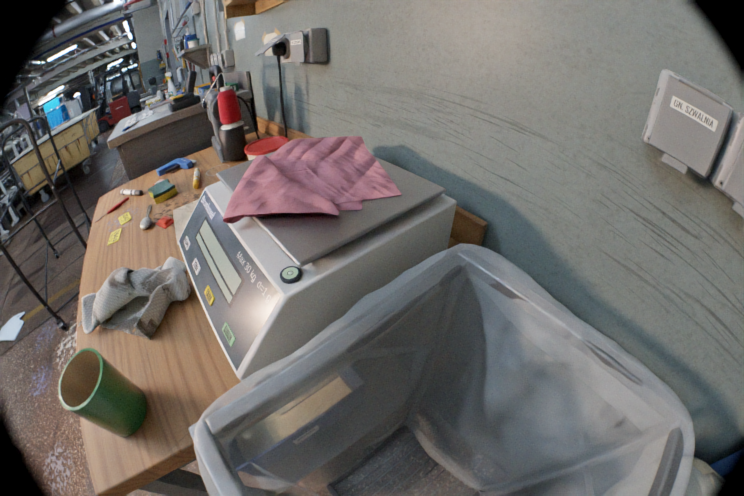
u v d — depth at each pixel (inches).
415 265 15.85
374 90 19.79
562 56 9.40
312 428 27.13
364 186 14.48
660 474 5.56
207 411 10.71
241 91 36.91
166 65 124.49
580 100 9.96
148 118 31.91
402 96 18.16
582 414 17.47
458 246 19.61
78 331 12.60
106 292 12.84
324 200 12.60
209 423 7.73
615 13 6.28
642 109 7.83
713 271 7.47
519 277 17.91
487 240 18.75
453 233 19.90
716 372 7.85
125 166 30.06
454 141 16.97
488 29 11.23
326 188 14.29
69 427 27.42
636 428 13.39
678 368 10.09
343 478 30.35
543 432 22.07
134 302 14.84
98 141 201.59
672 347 10.28
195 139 36.03
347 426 30.81
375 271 13.36
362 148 18.50
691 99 4.86
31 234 74.79
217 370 12.34
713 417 7.93
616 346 13.53
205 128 36.20
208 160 32.17
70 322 44.73
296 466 26.73
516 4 9.32
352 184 14.58
